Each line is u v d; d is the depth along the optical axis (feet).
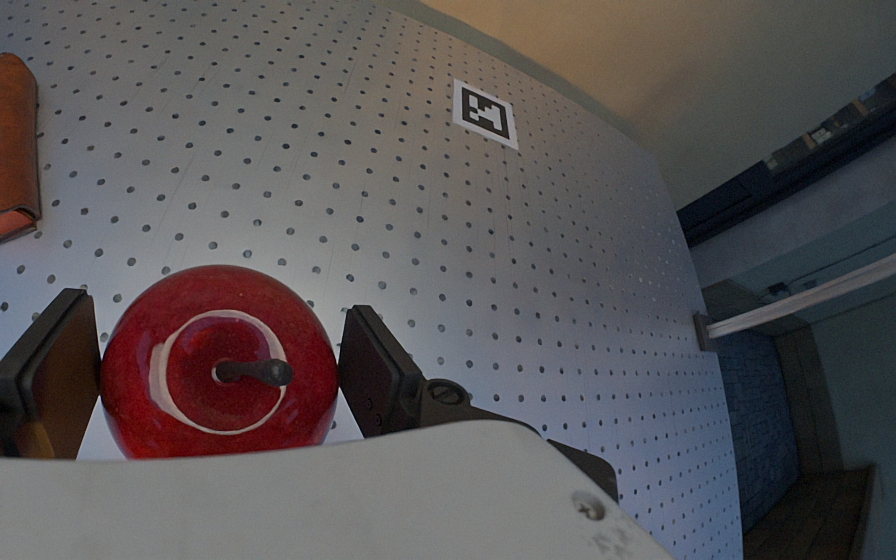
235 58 0.900
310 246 0.782
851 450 6.266
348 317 0.347
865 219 3.266
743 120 2.280
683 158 2.778
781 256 4.399
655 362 1.216
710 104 2.209
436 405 0.239
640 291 1.361
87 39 0.663
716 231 5.429
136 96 0.694
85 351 0.192
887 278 5.280
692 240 5.827
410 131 1.108
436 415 0.228
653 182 1.976
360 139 0.993
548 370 0.951
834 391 7.389
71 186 0.538
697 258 5.852
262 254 0.718
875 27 1.255
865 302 7.017
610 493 0.208
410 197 0.987
